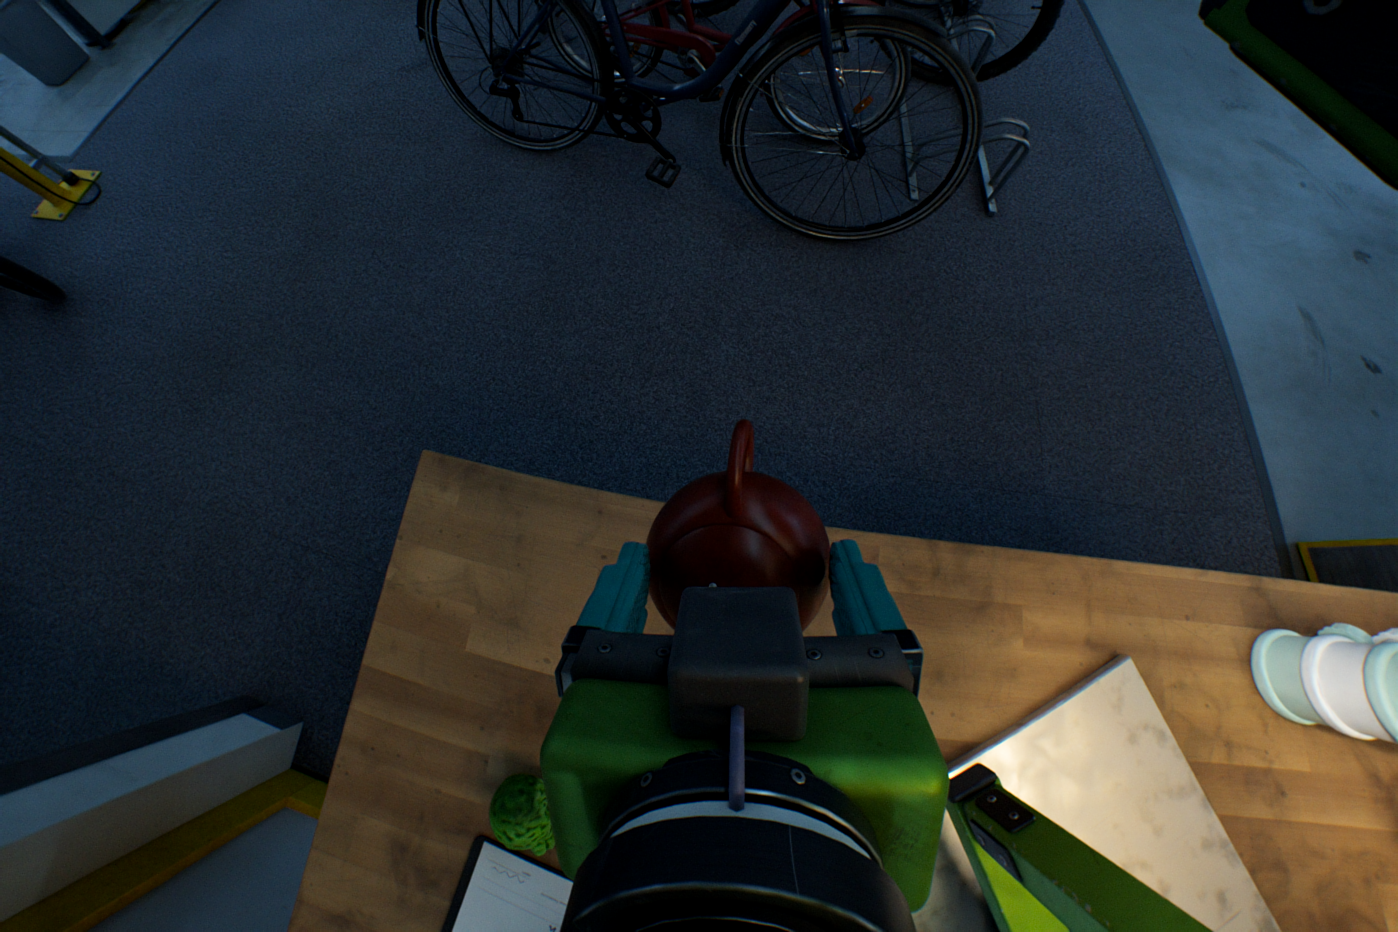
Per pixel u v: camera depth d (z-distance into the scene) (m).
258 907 0.622
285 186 1.770
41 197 1.876
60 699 1.032
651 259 1.538
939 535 1.172
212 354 1.467
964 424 1.288
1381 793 0.319
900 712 0.103
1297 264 1.466
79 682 1.051
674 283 1.501
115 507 1.255
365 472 1.293
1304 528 1.096
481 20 2.160
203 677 1.065
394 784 0.373
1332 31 0.060
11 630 1.103
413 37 2.141
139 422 1.372
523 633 0.429
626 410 1.347
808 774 0.087
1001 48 1.987
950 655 0.403
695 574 0.215
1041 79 1.895
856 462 1.263
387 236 1.628
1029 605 0.415
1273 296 1.413
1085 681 0.377
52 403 1.412
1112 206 1.592
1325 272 1.447
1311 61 0.063
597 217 1.613
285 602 1.147
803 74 1.895
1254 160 1.691
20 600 1.138
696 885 0.064
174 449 1.331
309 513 1.246
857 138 1.232
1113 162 1.685
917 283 1.476
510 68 1.429
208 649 1.094
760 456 1.283
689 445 1.303
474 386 1.389
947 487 1.221
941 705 0.386
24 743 0.984
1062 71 1.922
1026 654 0.397
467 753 0.385
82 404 1.406
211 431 1.353
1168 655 0.384
